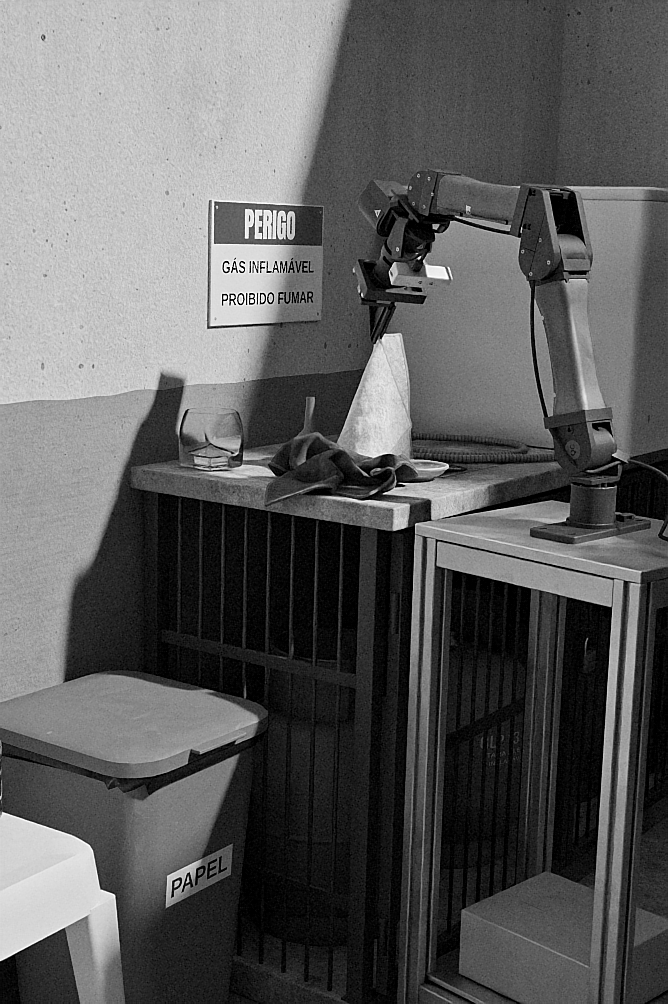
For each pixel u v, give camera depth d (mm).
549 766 2290
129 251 2265
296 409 2663
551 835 2315
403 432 2336
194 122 2348
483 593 2832
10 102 2040
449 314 2725
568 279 1977
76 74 2132
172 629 2461
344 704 2367
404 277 2139
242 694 2291
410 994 2143
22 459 2141
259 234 2505
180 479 2266
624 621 1811
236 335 2499
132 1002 2006
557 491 2488
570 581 1859
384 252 2214
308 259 2625
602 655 2984
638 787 1846
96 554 2291
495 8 3043
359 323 2790
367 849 2173
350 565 2869
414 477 2205
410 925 2137
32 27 2055
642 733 1833
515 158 3189
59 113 2115
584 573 1843
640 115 3211
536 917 2109
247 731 2058
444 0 2886
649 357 2566
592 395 1987
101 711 2057
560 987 2009
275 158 2524
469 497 2205
